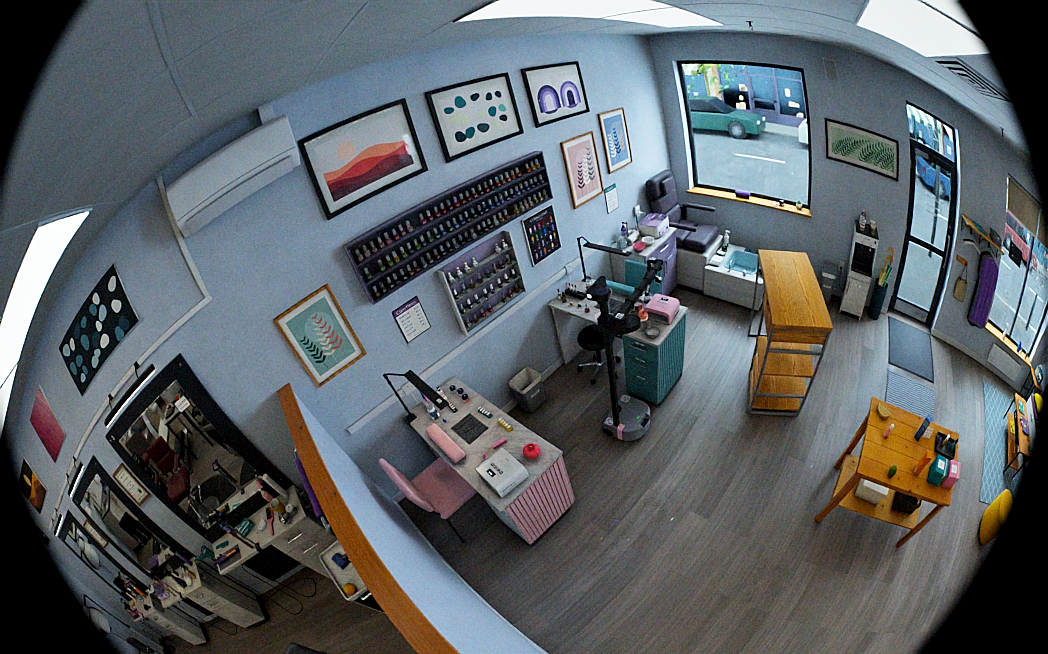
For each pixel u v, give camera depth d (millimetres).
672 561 1808
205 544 1432
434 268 2432
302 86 1427
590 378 3429
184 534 1287
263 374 1772
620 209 3698
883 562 758
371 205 2010
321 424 2111
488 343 2948
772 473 2041
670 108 3763
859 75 1626
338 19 747
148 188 998
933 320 1953
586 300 3157
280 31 600
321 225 1834
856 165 2280
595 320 2905
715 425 2594
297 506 1824
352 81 1665
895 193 1973
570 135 2932
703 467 2331
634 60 3255
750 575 1473
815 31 1327
